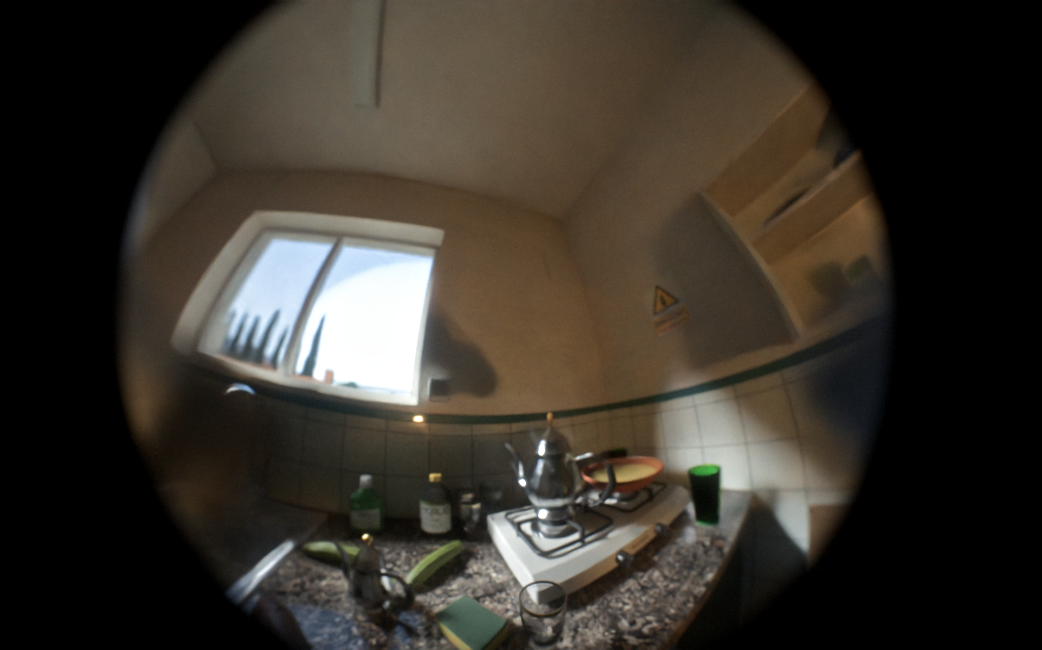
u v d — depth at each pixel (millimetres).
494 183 1221
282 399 417
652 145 679
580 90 654
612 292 981
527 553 244
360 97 537
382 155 920
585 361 967
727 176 290
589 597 150
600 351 1015
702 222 513
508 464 621
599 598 143
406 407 599
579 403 847
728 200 349
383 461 484
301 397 453
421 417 598
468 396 697
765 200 282
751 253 252
